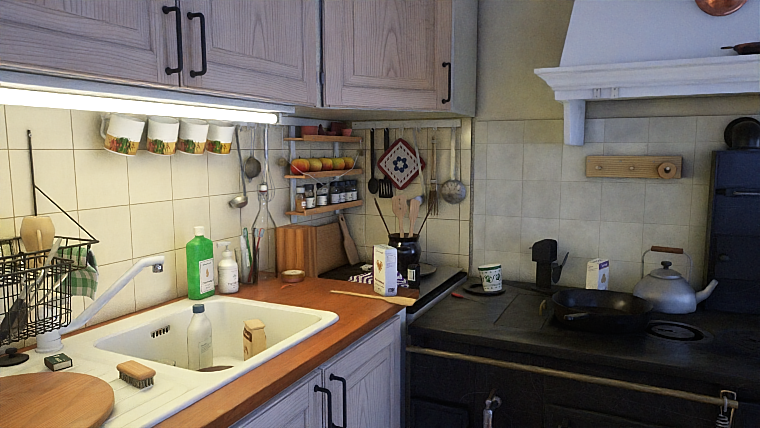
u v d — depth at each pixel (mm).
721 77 1328
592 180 2072
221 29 1308
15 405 916
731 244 1776
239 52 1371
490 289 2043
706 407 1365
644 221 2010
